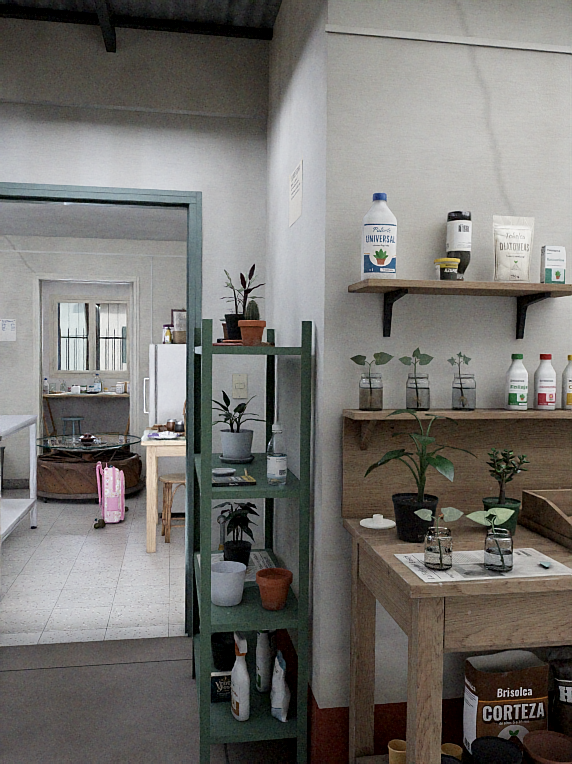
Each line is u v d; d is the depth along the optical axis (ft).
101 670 9.603
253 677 8.197
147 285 22.451
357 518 6.587
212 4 9.376
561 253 6.506
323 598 6.693
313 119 7.106
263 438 10.846
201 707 6.890
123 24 9.716
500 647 5.041
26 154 10.081
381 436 6.599
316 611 6.878
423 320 6.738
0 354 21.792
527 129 6.831
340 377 6.625
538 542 5.811
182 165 10.457
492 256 6.828
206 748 6.917
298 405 7.897
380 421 6.591
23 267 21.793
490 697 6.260
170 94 10.223
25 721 8.266
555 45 6.806
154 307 22.518
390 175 6.620
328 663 6.730
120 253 22.237
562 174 6.913
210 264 10.591
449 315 6.780
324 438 6.625
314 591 6.977
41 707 8.593
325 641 6.715
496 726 6.275
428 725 4.886
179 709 8.580
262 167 10.658
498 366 6.889
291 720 7.248
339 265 6.576
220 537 10.668
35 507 17.122
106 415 32.002
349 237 6.580
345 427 6.536
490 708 6.262
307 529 6.991
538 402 6.638
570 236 6.957
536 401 6.657
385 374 6.698
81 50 9.989
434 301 6.749
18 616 11.513
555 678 6.507
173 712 8.507
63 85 9.969
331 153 6.516
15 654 10.078
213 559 9.008
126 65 10.102
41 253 21.864
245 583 8.112
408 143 6.636
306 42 7.493
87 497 19.767
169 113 10.392
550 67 6.842
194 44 10.249
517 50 6.778
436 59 6.645
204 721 6.902
